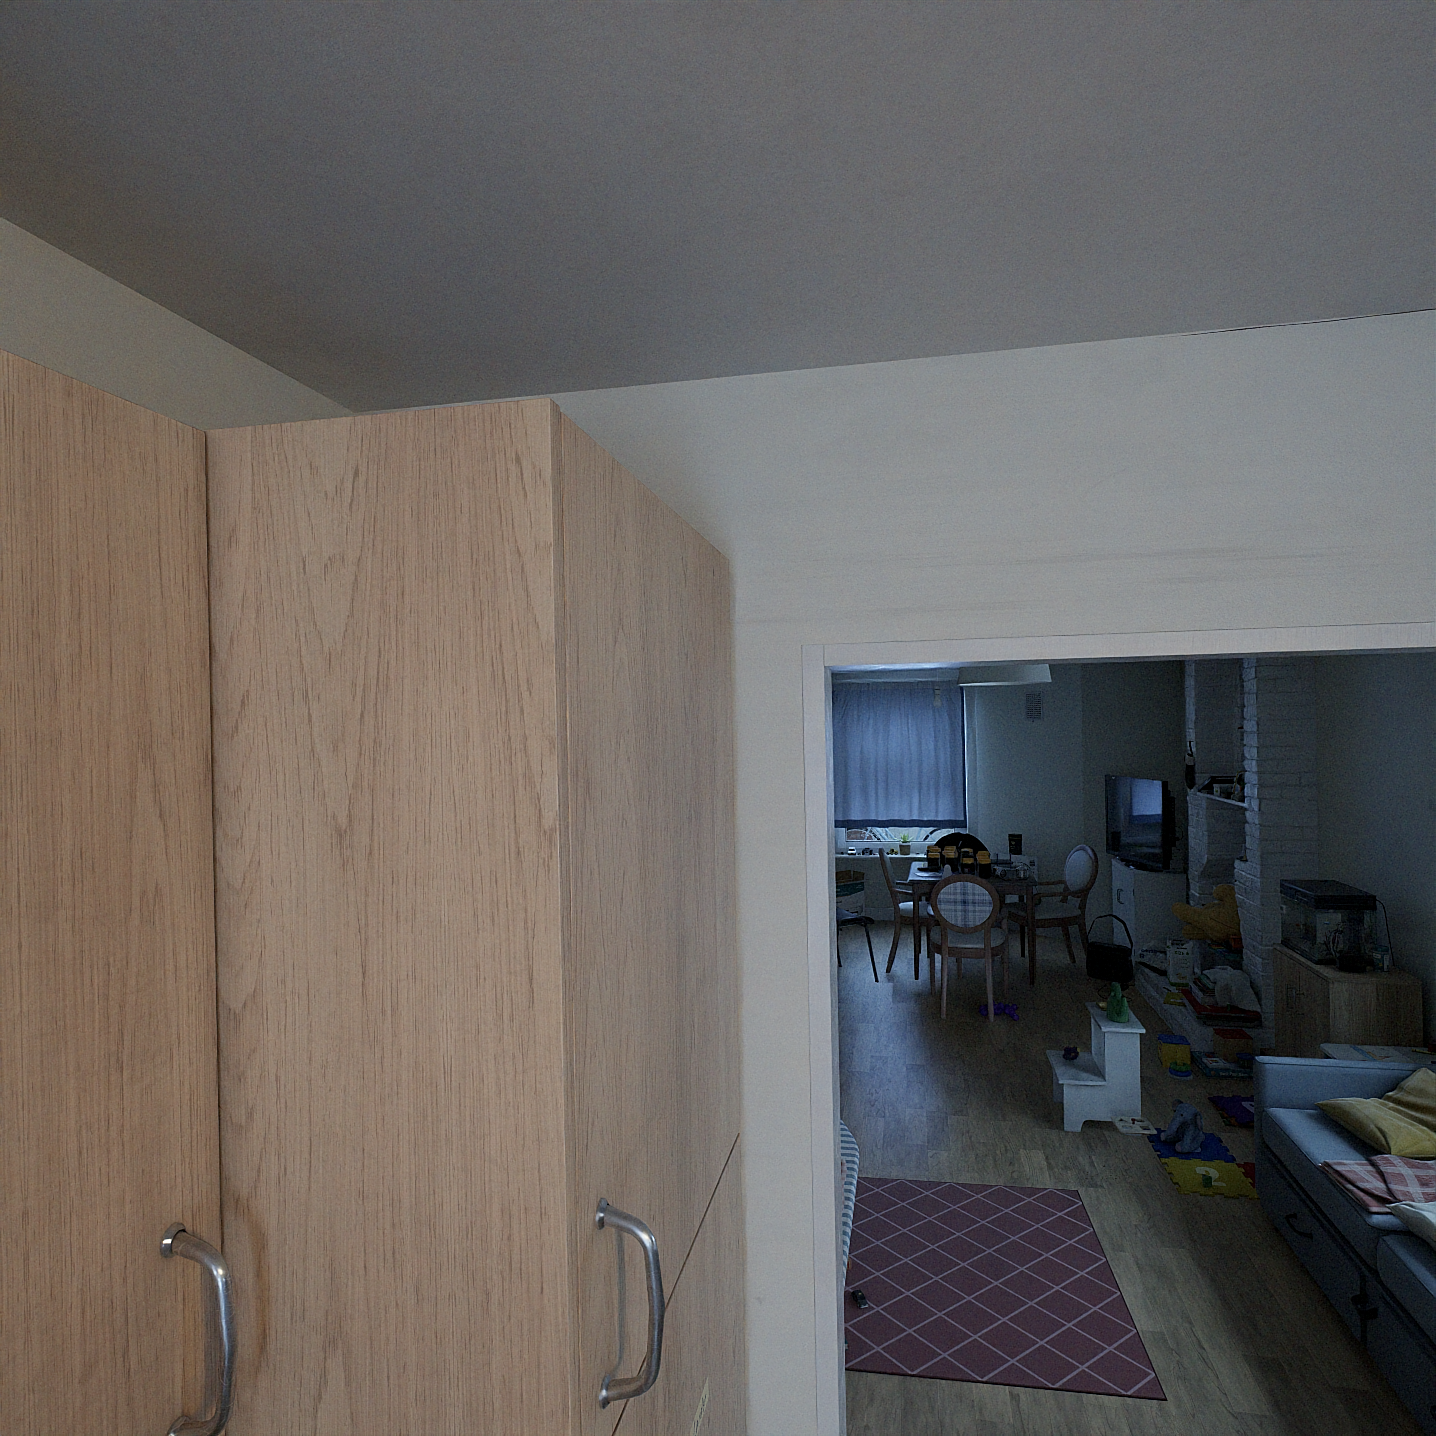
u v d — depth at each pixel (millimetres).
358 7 618
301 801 650
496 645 620
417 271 975
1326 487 1139
